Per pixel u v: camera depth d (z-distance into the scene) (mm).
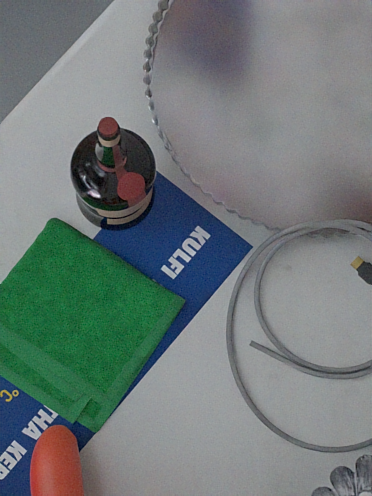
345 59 896
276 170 877
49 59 1314
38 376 842
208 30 902
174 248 865
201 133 883
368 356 847
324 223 837
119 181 785
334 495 797
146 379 845
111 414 839
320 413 838
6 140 885
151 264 863
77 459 808
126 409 840
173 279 860
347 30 901
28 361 842
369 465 797
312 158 879
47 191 876
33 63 1314
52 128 887
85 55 899
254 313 855
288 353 843
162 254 864
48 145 884
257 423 837
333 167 877
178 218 870
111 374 840
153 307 846
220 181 875
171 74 894
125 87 893
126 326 845
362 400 840
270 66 895
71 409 836
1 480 829
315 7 906
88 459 833
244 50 898
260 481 828
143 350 845
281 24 902
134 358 843
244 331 852
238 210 851
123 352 843
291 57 896
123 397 842
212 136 883
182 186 876
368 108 887
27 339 844
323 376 840
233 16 904
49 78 897
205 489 827
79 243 858
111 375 840
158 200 873
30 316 848
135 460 832
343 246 865
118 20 906
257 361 847
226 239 866
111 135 717
